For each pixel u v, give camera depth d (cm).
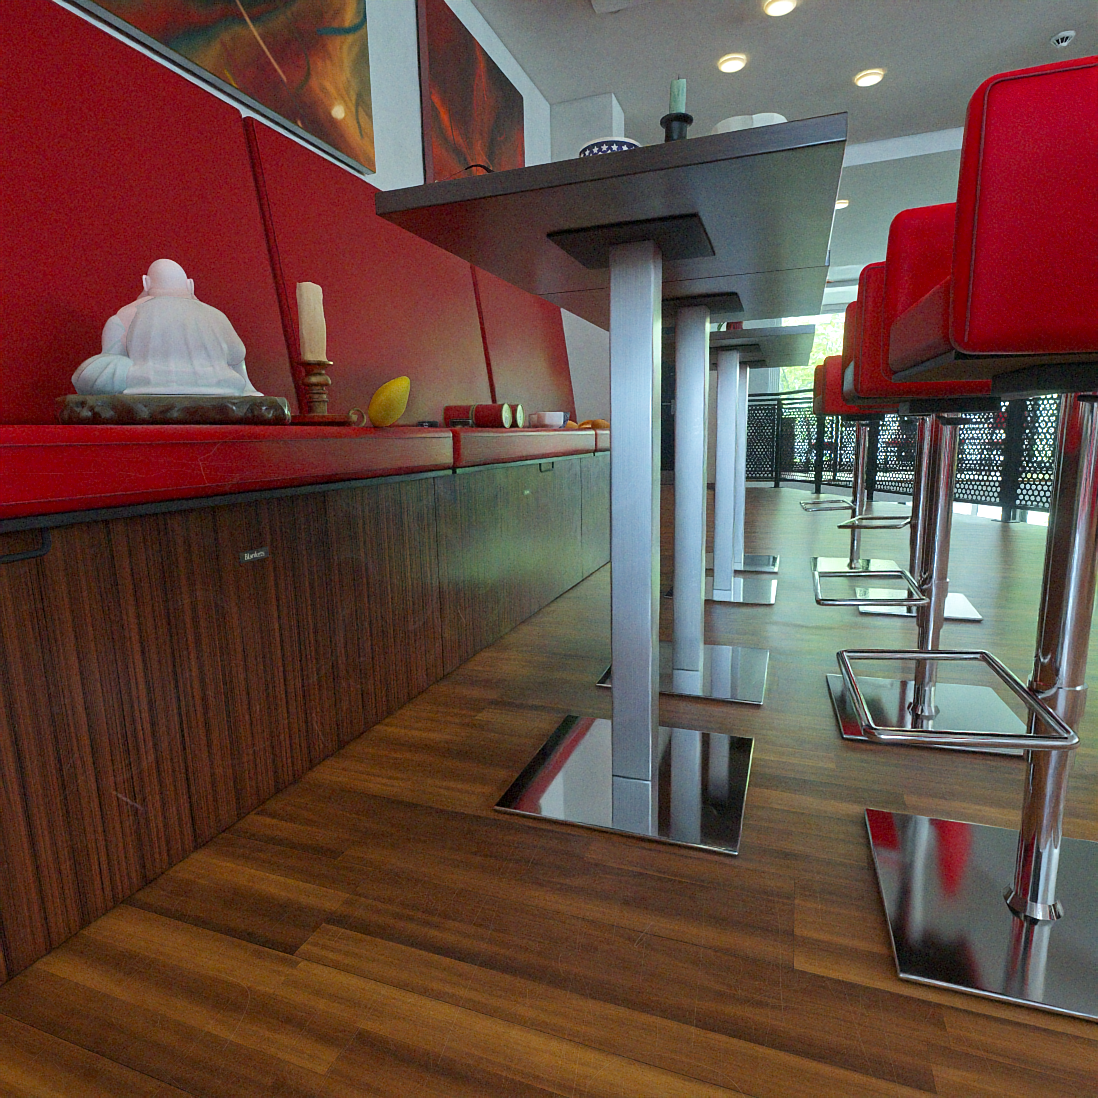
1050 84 61.8
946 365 77.5
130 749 102.3
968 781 131.3
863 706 89.6
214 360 123.7
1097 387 76.7
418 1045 76.9
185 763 111.8
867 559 349.2
